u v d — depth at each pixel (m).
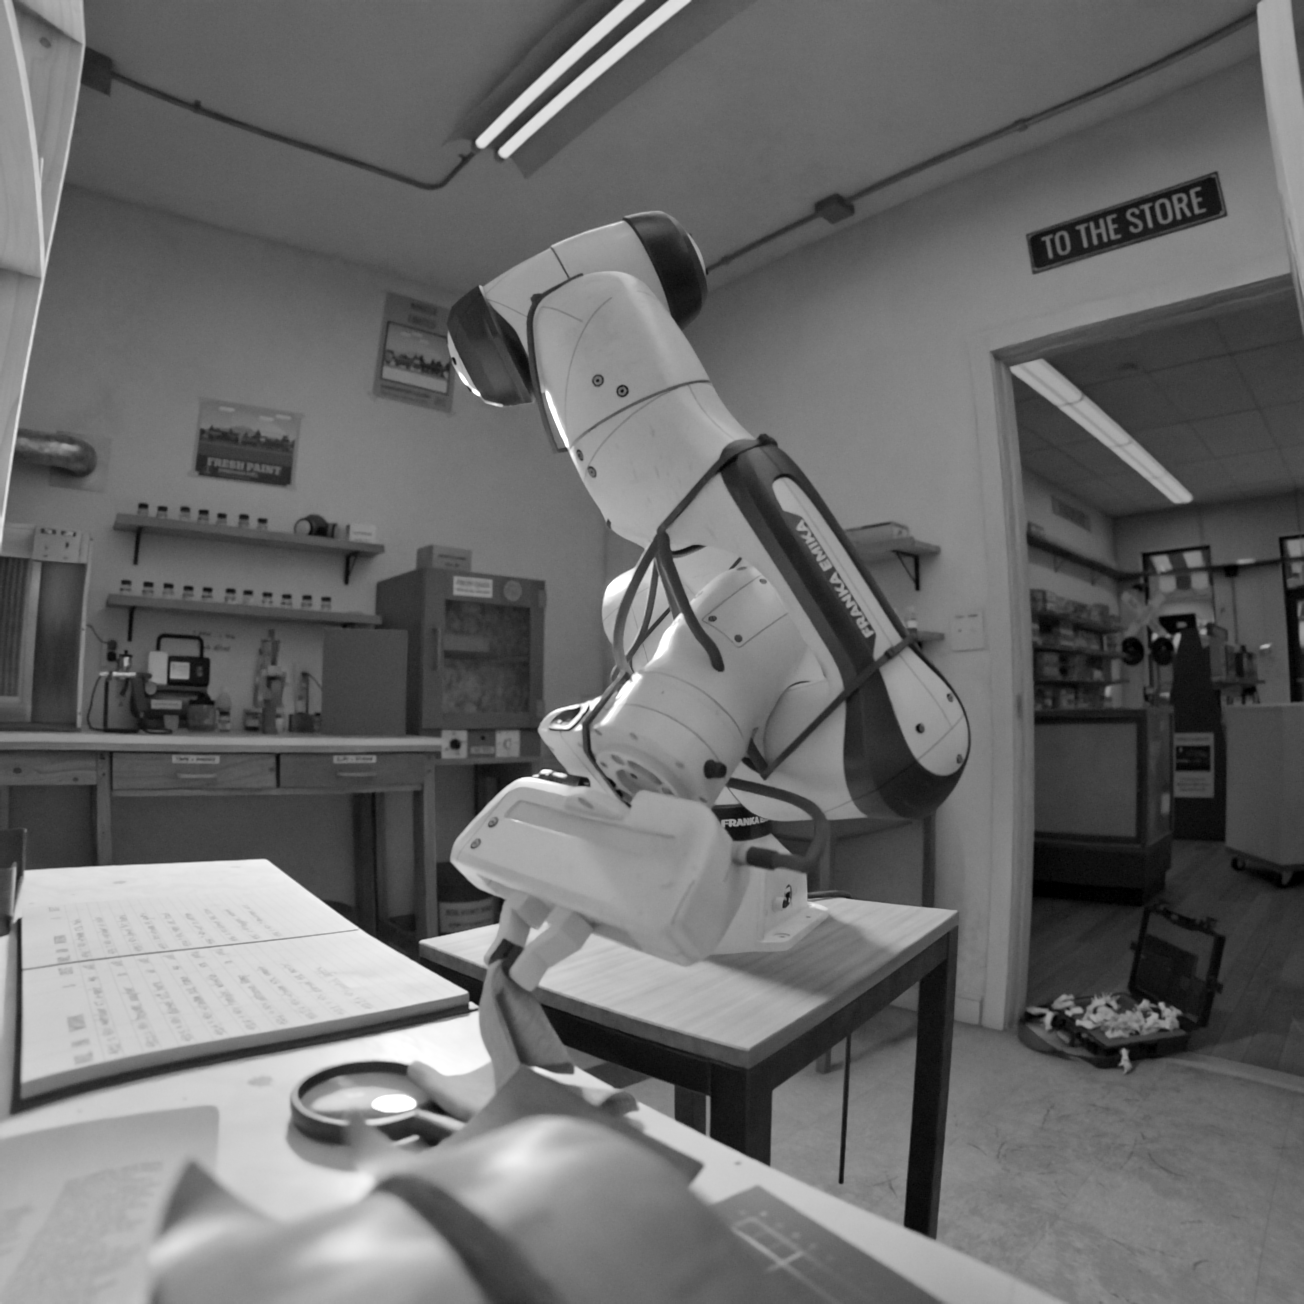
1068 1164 1.369
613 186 2.542
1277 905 3.046
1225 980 2.268
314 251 2.797
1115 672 8.657
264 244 2.652
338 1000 0.495
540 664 2.879
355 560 2.805
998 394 2.317
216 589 2.519
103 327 2.246
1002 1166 1.395
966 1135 1.539
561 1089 0.337
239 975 0.517
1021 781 2.215
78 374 2.191
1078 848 3.541
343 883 2.749
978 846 2.268
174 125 1.972
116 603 2.146
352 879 2.776
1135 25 1.663
